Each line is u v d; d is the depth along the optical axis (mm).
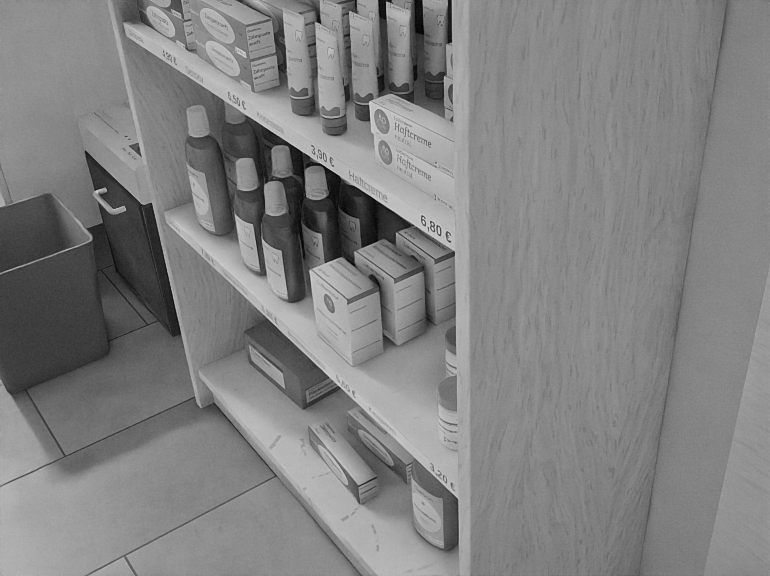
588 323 1012
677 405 1186
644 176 953
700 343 1112
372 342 1248
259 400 1747
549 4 768
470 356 915
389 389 1207
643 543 1358
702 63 927
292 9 1170
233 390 1775
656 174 964
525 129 817
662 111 923
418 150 919
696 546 1259
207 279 1753
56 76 2146
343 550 1557
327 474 1580
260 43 1152
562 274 944
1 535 1636
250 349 1802
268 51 1163
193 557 1573
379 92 1159
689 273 1085
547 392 1024
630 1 825
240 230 1419
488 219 841
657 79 896
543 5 765
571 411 1072
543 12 768
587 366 1049
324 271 1243
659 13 855
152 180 1594
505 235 865
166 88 1534
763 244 981
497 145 806
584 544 1241
